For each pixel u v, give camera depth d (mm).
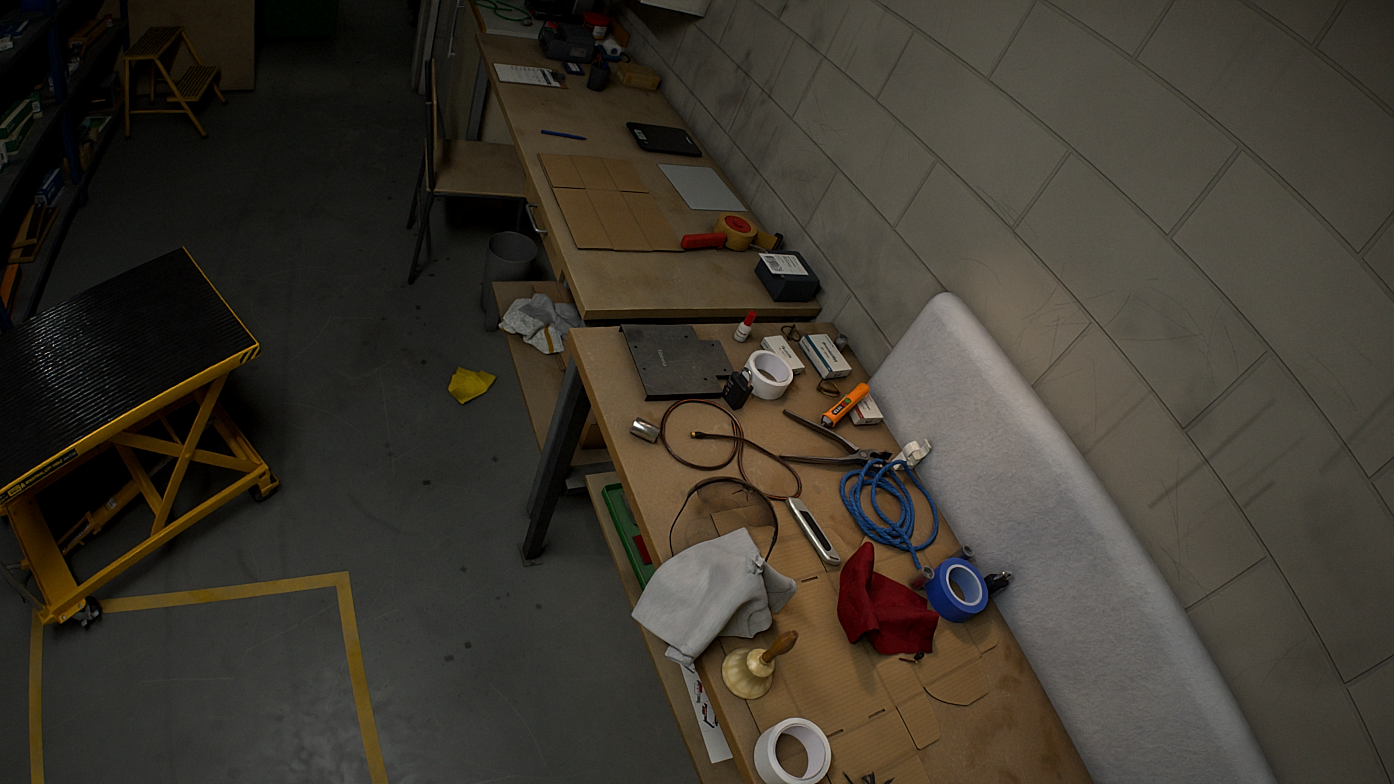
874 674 1005
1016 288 1161
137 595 1376
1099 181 977
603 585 1940
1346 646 640
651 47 2327
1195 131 808
